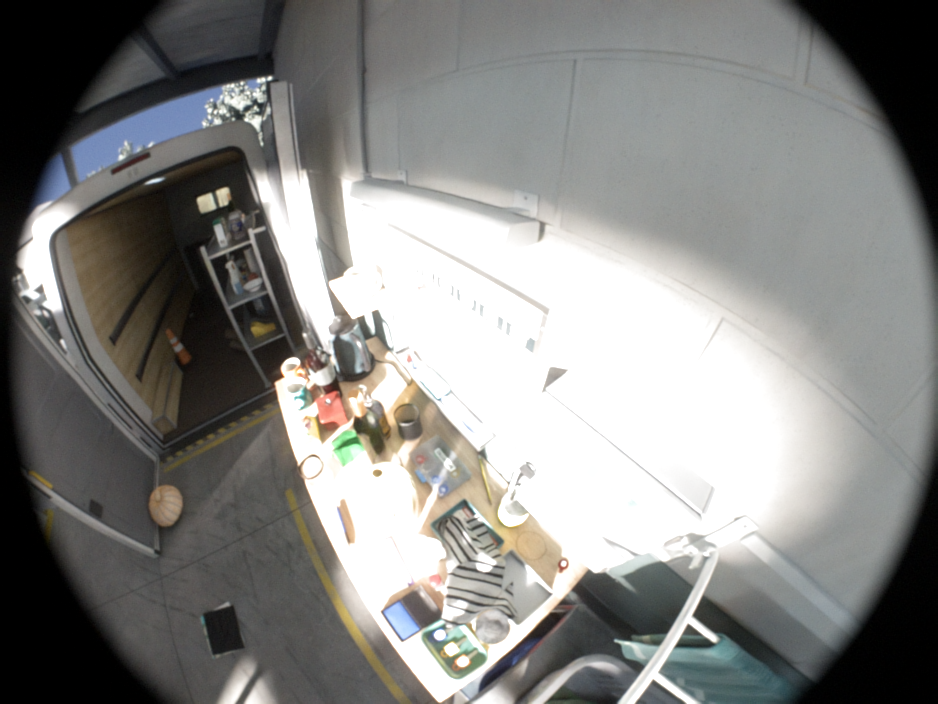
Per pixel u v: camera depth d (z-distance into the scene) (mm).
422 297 702
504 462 754
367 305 849
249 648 691
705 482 273
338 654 813
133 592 574
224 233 1386
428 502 724
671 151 192
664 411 316
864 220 76
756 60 86
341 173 886
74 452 504
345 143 757
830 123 67
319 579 1095
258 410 1881
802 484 172
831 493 139
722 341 228
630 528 333
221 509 1241
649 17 124
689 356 267
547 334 421
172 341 1962
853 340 112
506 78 276
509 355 514
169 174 1152
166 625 556
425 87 387
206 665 508
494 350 545
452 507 688
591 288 341
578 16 167
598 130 236
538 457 455
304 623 894
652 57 151
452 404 733
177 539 982
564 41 197
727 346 225
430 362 835
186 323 2738
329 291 2056
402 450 845
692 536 326
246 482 1427
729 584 274
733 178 160
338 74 607
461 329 612
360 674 756
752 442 223
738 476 246
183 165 943
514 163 341
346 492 719
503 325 492
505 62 264
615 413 362
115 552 679
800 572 162
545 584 537
